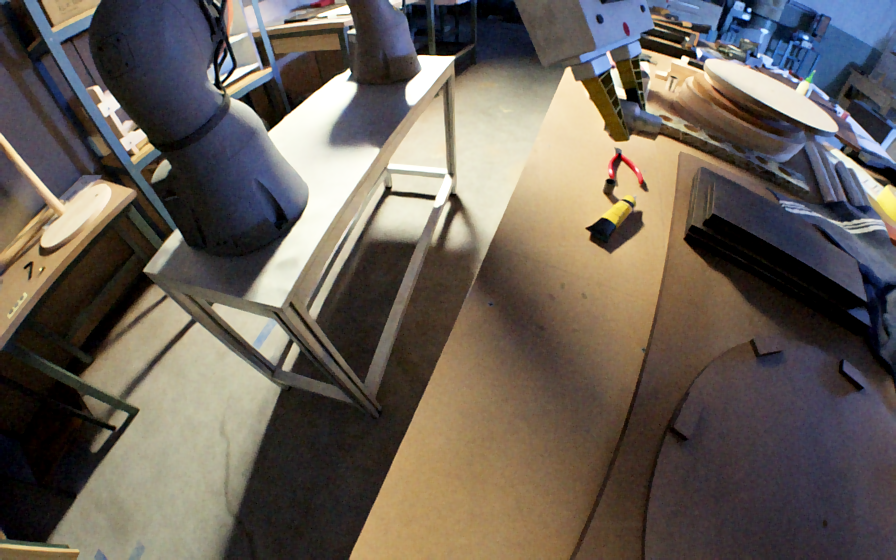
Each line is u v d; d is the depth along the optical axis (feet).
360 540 0.804
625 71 0.728
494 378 1.119
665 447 0.861
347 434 3.153
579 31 0.530
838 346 1.028
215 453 2.916
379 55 2.900
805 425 0.837
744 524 0.687
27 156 2.160
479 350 1.183
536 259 1.431
